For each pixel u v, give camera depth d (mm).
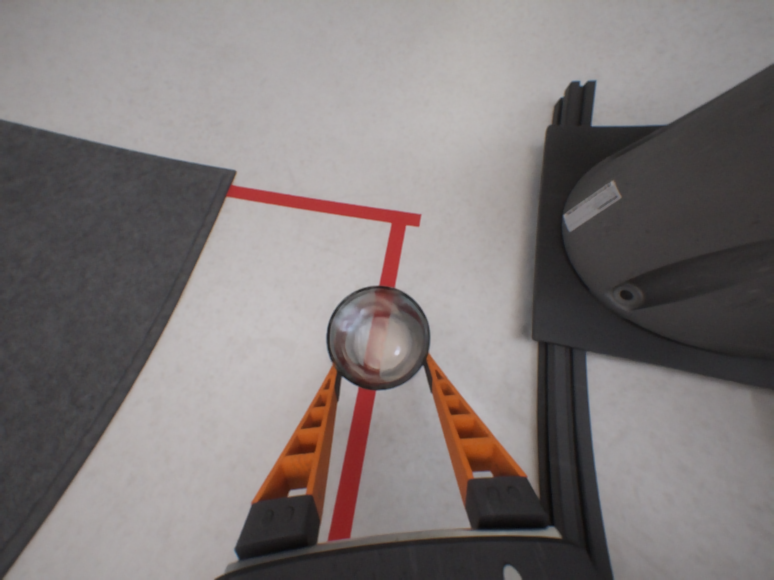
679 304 224
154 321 313
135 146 393
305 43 441
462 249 327
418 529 249
